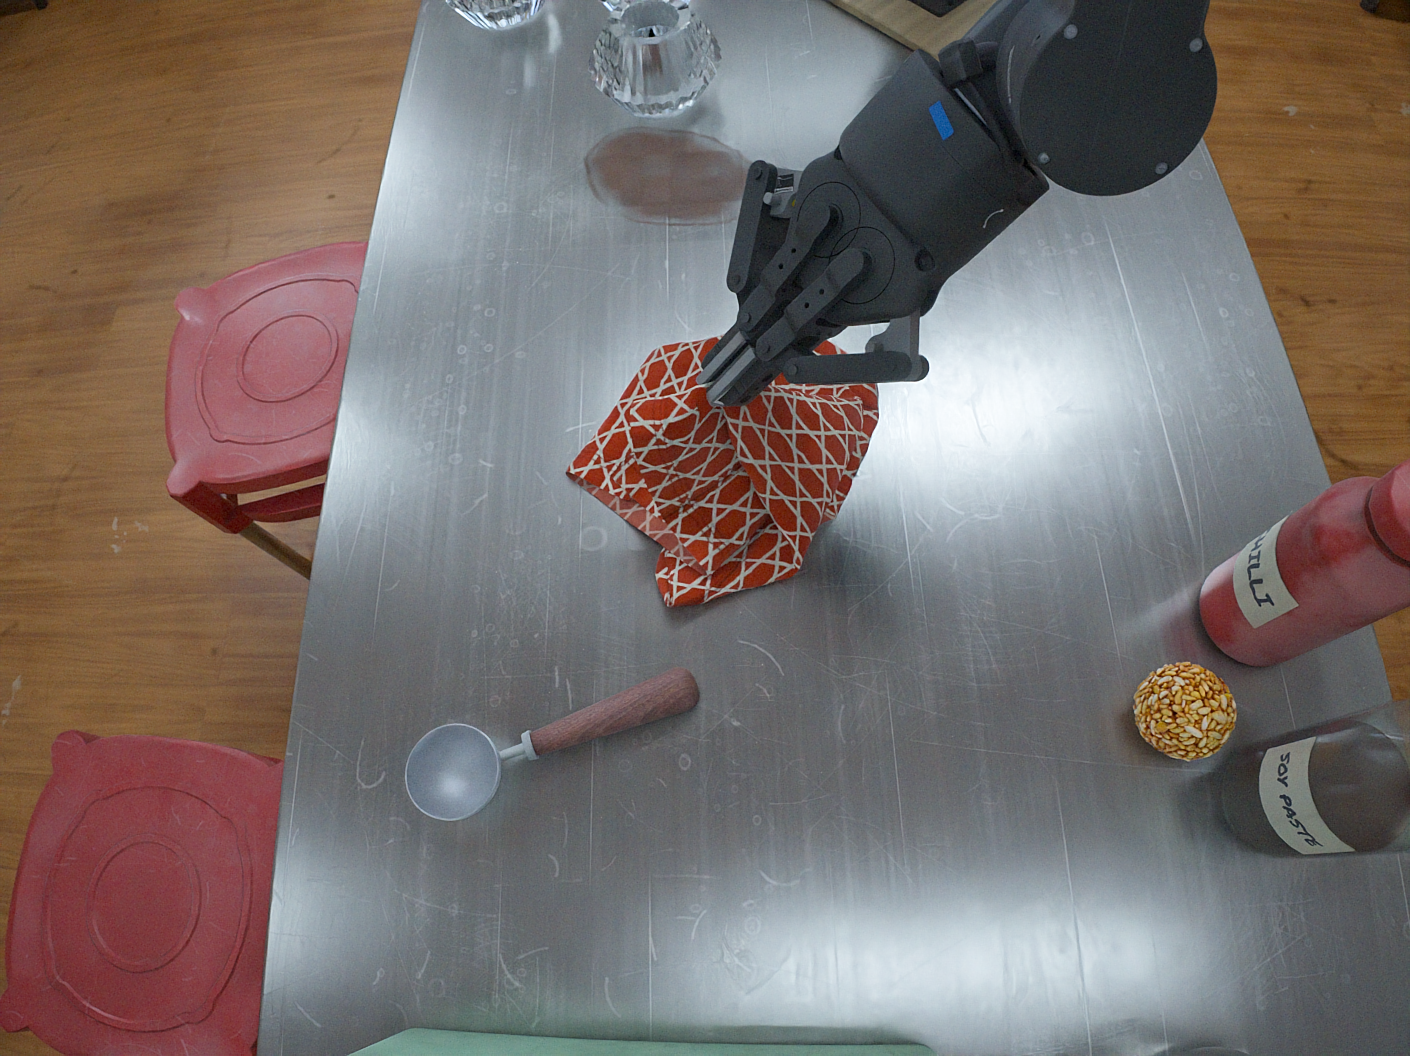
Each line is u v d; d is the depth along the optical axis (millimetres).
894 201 303
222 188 1648
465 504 495
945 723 429
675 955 396
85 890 687
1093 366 502
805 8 643
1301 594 351
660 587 455
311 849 426
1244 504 462
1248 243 1424
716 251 553
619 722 420
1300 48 1617
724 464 446
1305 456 470
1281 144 1512
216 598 1297
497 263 563
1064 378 500
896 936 393
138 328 1523
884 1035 376
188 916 675
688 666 449
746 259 376
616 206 574
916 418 496
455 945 404
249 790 714
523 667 455
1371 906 377
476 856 420
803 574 464
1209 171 556
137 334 1518
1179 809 404
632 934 401
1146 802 407
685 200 571
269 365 886
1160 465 475
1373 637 428
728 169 580
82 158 1736
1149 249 533
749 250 375
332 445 518
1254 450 474
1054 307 520
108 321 1537
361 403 528
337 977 401
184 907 678
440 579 478
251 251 1572
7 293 1597
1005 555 461
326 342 891
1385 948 368
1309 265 1399
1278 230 1432
